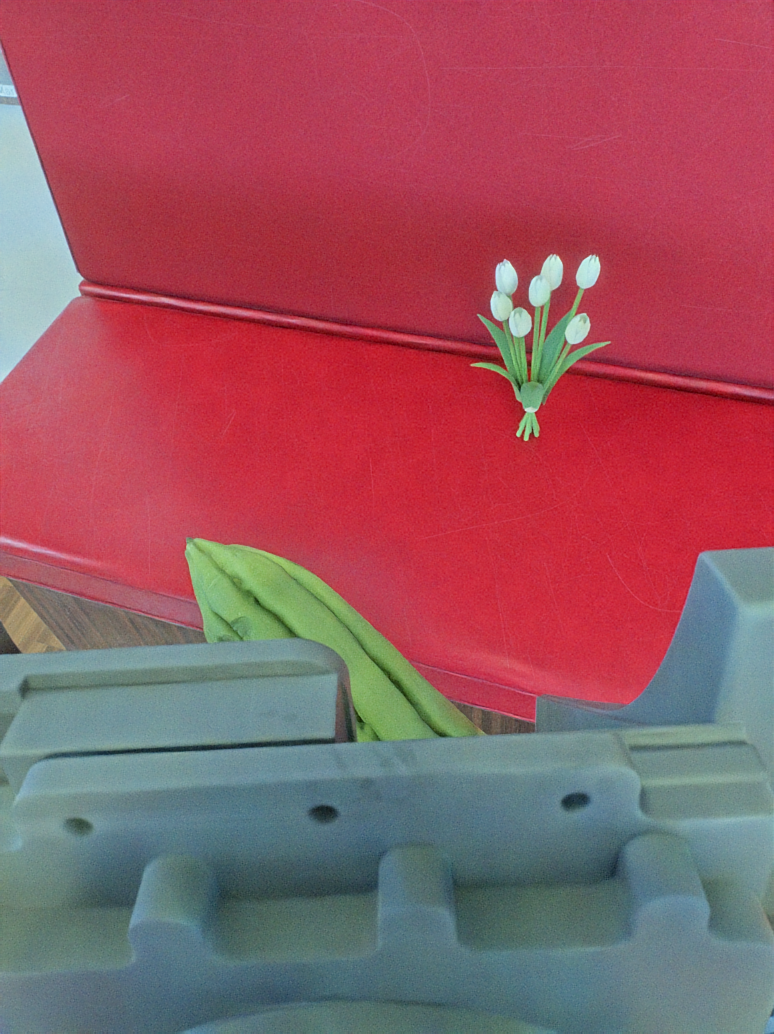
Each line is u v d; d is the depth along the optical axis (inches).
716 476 39.23
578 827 2.62
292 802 2.55
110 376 47.65
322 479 41.52
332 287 46.54
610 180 37.23
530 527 38.36
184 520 40.69
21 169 58.53
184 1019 2.83
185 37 39.37
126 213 47.88
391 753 2.56
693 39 32.45
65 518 41.43
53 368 48.62
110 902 2.83
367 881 2.77
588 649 34.36
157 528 40.51
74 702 2.92
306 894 2.81
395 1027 2.71
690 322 40.71
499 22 34.33
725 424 41.12
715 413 41.64
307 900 2.81
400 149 39.54
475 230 41.13
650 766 2.77
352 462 42.00
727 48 32.27
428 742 2.59
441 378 44.96
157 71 41.08
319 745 2.61
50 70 43.18
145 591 39.47
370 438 42.86
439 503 39.71
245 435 44.03
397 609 36.38
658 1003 2.78
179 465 43.05
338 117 39.50
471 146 38.29
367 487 40.83
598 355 43.83
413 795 2.53
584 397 43.11
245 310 50.34
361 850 2.68
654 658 33.83
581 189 37.95
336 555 38.43
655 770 2.75
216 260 48.01
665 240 38.28
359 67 37.54
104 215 48.56
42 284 67.77
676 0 31.76
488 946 2.63
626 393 43.06
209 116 41.78
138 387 46.89
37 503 42.20
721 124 34.17
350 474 41.50
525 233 40.35
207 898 2.65
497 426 42.38
